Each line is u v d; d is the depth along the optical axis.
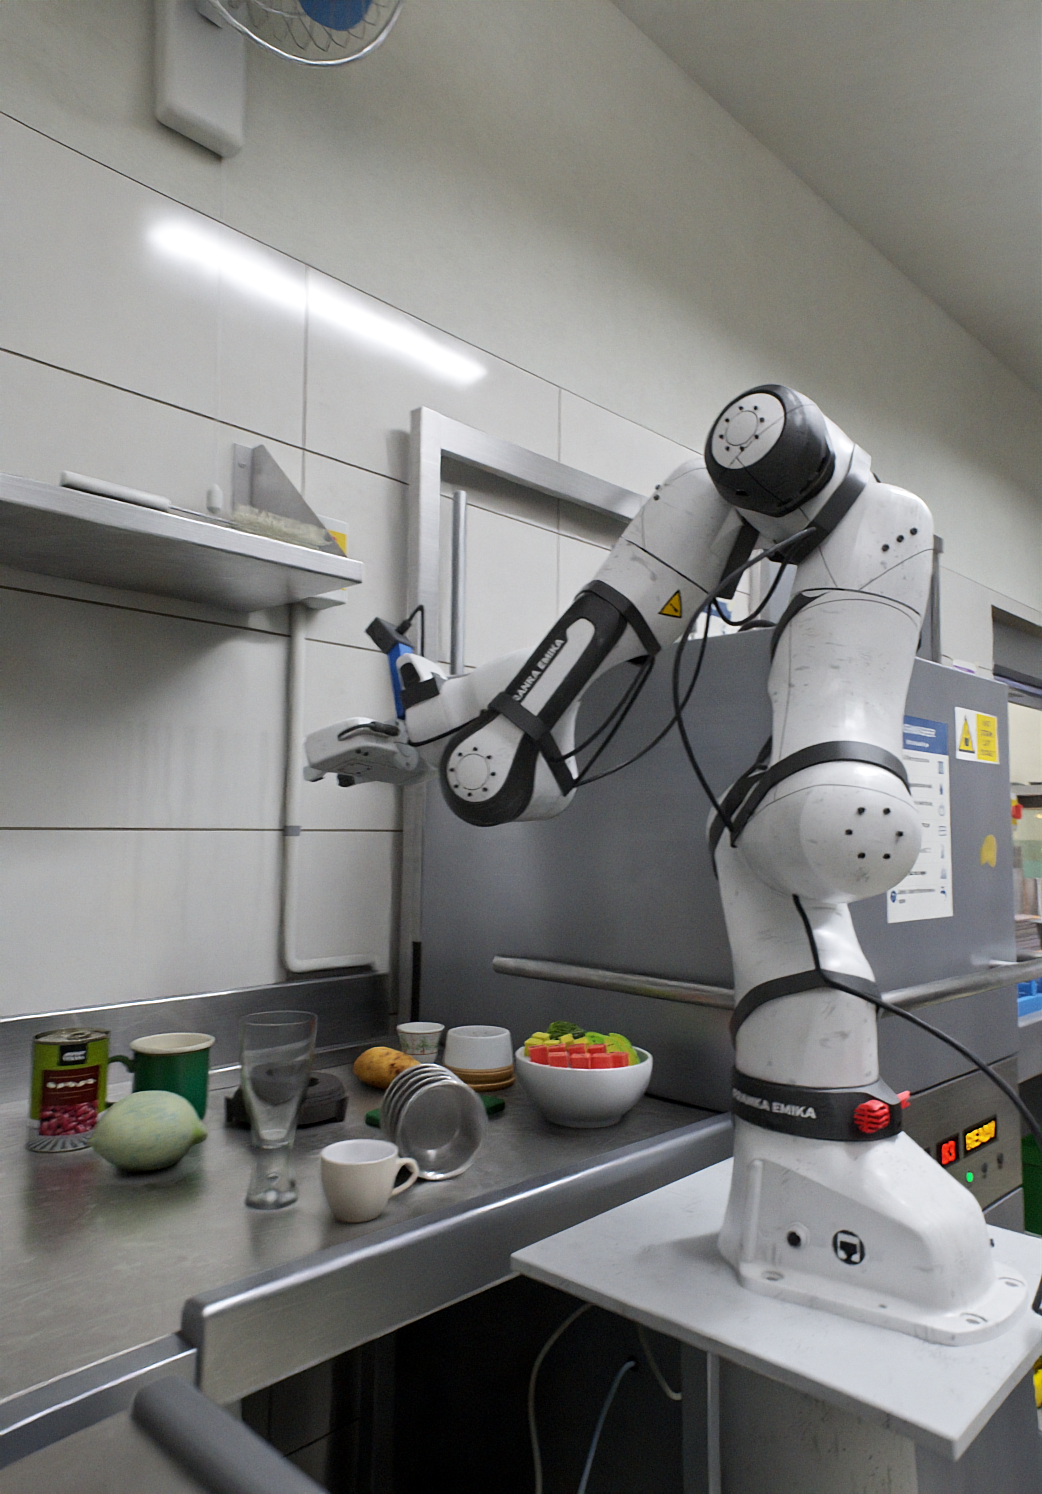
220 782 1.476
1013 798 3.562
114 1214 0.881
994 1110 1.511
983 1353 0.672
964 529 3.549
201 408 1.486
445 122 1.865
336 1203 0.859
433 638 1.698
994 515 3.759
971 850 1.493
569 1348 1.346
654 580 0.967
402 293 1.771
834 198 2.898
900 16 2.285
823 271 2.890
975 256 3.183
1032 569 4.025
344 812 1.627
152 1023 1.362
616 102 2.236
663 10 2.259
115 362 1.398
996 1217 1.493
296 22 1.643
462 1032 1.366
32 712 1.297
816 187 2.850
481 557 1.875
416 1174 0.885
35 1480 0.537
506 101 1.984
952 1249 0.715
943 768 1.437
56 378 1.340
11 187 1.315
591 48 2.181
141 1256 0.796
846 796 0.727
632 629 0.959
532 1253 0.810
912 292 3.322
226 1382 0.671
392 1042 1.490
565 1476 1.337
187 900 1.431
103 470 1.378
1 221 1.304
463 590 1.757
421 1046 1.395
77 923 1.324
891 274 3.213
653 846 1.301
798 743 0.787
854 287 3.025
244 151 1.561
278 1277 0.709
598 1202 0.938
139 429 1.417
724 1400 0.801
